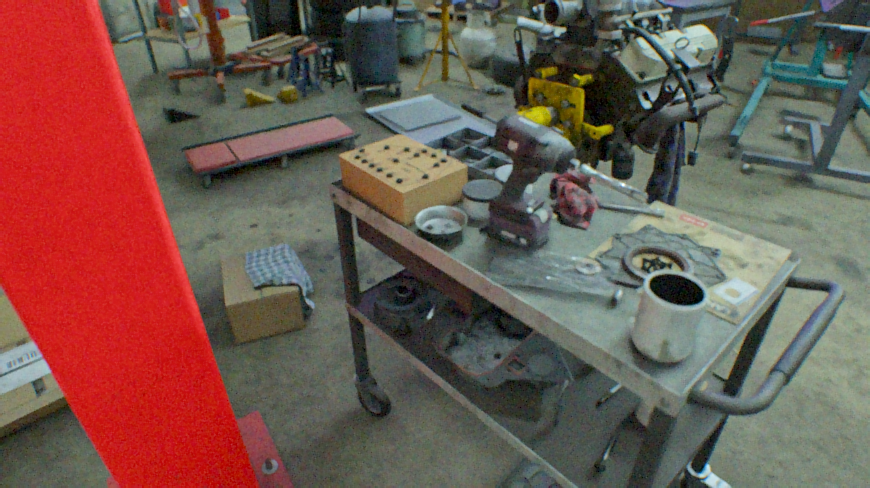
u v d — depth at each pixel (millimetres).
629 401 1281
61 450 1709
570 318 972
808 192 3027
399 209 1207
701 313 825
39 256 910
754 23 4048
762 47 5468
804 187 3074
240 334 2064
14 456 1691
